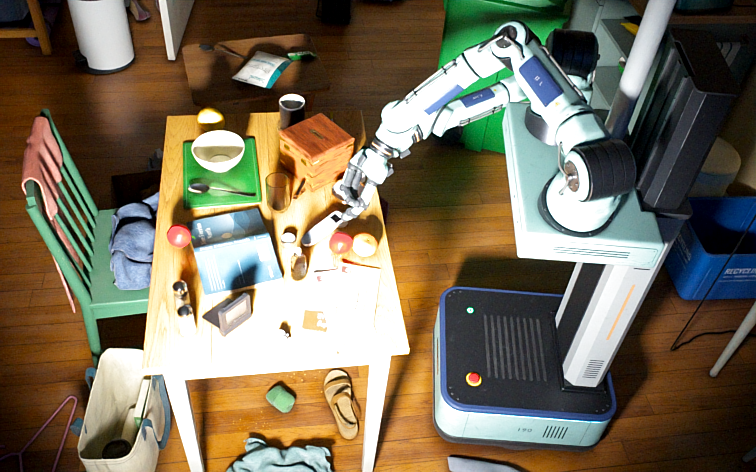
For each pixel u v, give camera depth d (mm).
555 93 1589
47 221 1944
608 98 3215
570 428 2239
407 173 3319
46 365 2486
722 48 2816
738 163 2901
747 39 2881
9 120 3384
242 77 2568
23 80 3607
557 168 1799
